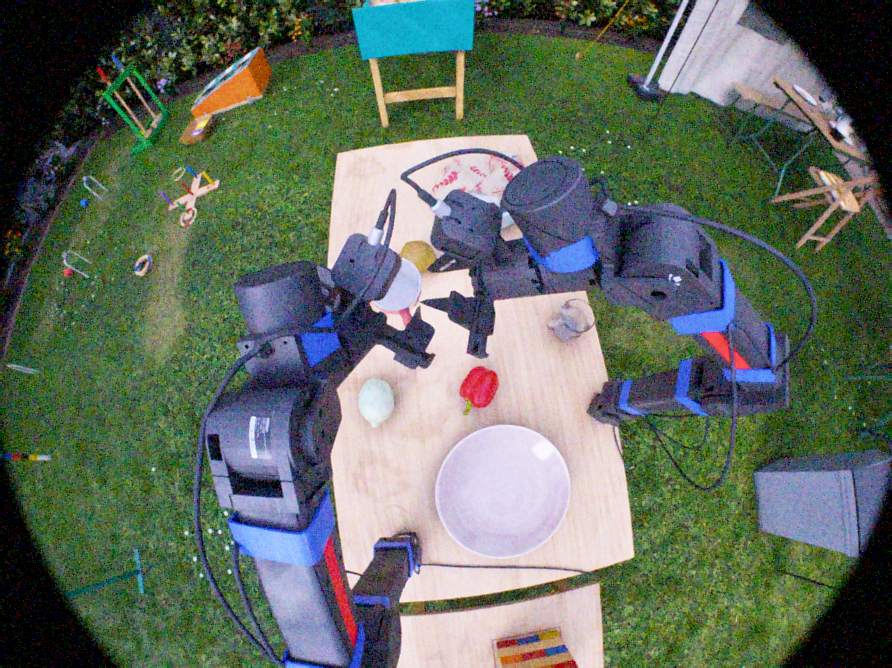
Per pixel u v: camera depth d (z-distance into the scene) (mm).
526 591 1044
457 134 1712
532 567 569
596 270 233
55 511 1018
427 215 823
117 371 1308
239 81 1788
